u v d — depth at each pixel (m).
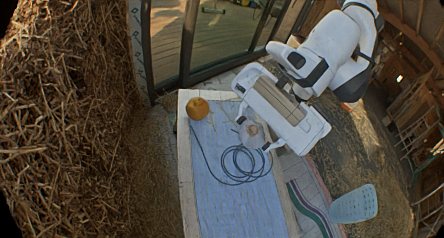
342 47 0.179
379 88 4.804
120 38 0.518
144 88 0.829
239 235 0.277
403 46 2.815
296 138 0.245
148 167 0.747
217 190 0.338
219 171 0.371
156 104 1.028
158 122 0.948
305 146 0.238
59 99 0.140
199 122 0.446
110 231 0.194
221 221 0.292
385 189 0.952
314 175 1.000
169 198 0.682
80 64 0.253
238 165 0.394
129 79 0.709
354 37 0.169
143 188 0.663
